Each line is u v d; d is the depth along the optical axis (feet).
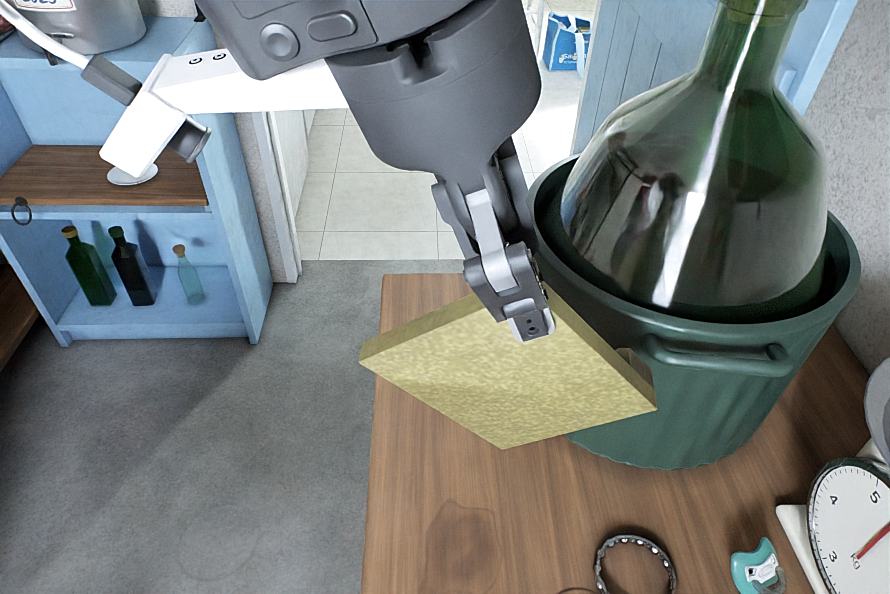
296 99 0.748
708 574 1.707
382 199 8.051
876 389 1.422
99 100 5.240
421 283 2.589
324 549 4.549
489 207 0.770
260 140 5.587
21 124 5.350
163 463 5.059
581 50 10.726
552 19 10.963
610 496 1.872
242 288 5.579
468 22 0.638
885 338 2.264
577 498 1.863
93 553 4.508
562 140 9.374
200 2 0.624
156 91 0.721
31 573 4.403
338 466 5.065
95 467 5.024
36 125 5.375
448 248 7.298
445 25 0.680
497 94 0.694
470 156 0.728
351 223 7.631
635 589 1.670
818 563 1.660
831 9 2.186
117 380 5.695
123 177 5.071
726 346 1.490
